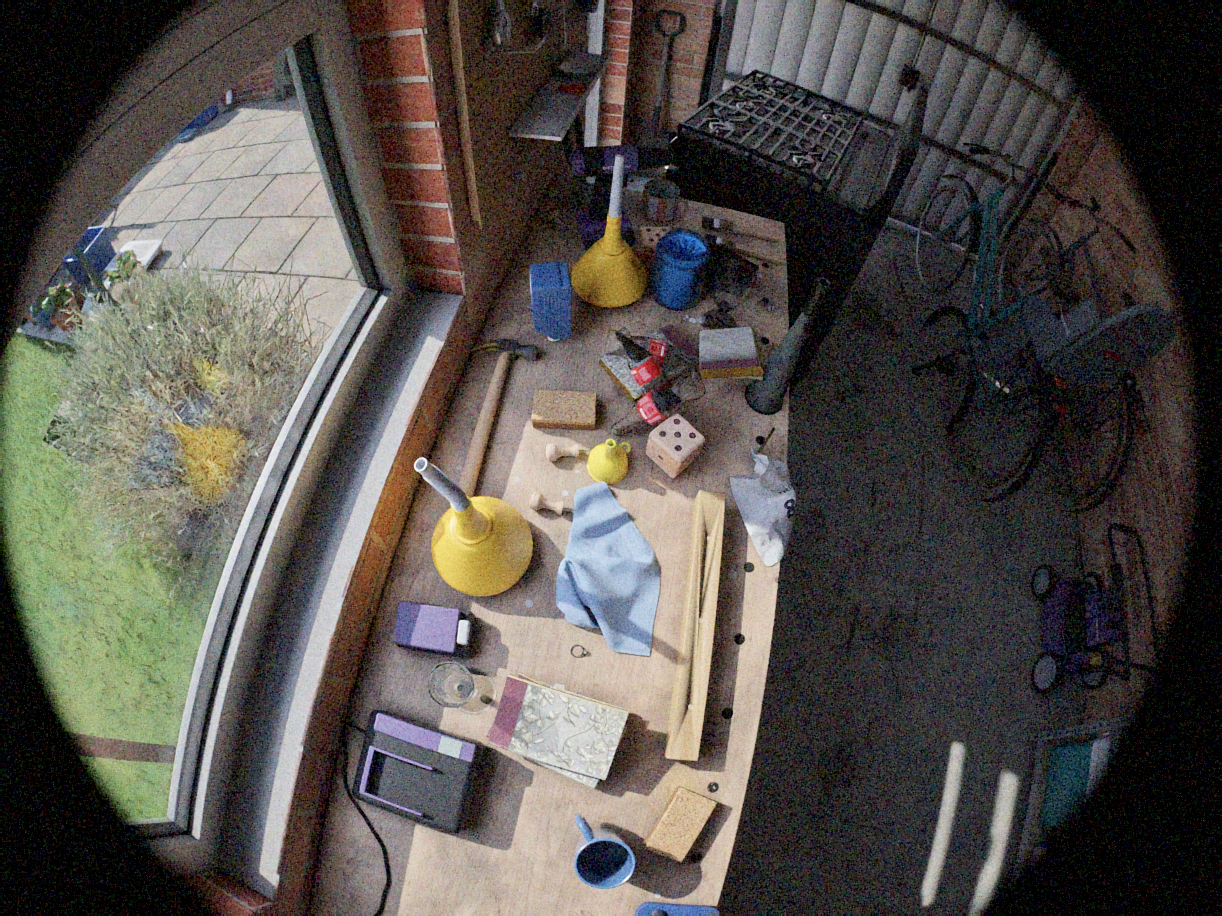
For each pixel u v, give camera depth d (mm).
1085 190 1785
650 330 1065
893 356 2230
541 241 1182
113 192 261
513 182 1025
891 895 1144
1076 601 1471
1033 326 1282
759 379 909
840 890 1182
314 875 550
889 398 2112
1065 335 1113
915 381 2169
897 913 1099
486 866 598
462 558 733
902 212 2705
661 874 603
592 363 1020
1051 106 1638
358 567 711
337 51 479
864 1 1648
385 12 462
